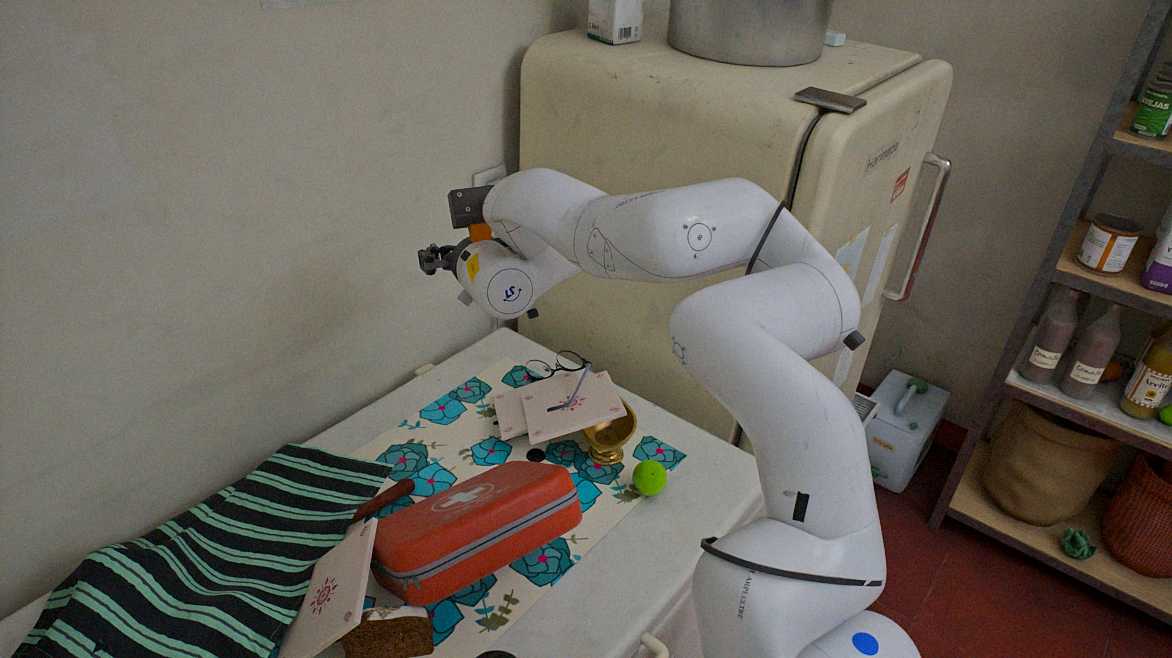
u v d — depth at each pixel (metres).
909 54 1.392
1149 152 1.603
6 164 0.838
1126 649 1.983
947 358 2.478
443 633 0.963
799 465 0.563
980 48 2.064
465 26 1.281
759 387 0.555
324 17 1.073
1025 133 2.078
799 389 0.551
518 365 1.441
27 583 1.044
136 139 0.937
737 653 0.545
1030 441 2.081
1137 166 1.947
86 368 0.996
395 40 1.182
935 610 2.059
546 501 0.964
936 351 2.492
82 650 0.846
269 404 1.261
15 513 0.994
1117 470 2.280
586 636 0.972
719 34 1.246
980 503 2.263
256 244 1.127
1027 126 2.068
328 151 1.163
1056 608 2.082
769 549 0.553
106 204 0.938
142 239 0.990
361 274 1.311
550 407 1.203
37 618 0.950
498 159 1.473
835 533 0.566
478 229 0.981
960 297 2.372
